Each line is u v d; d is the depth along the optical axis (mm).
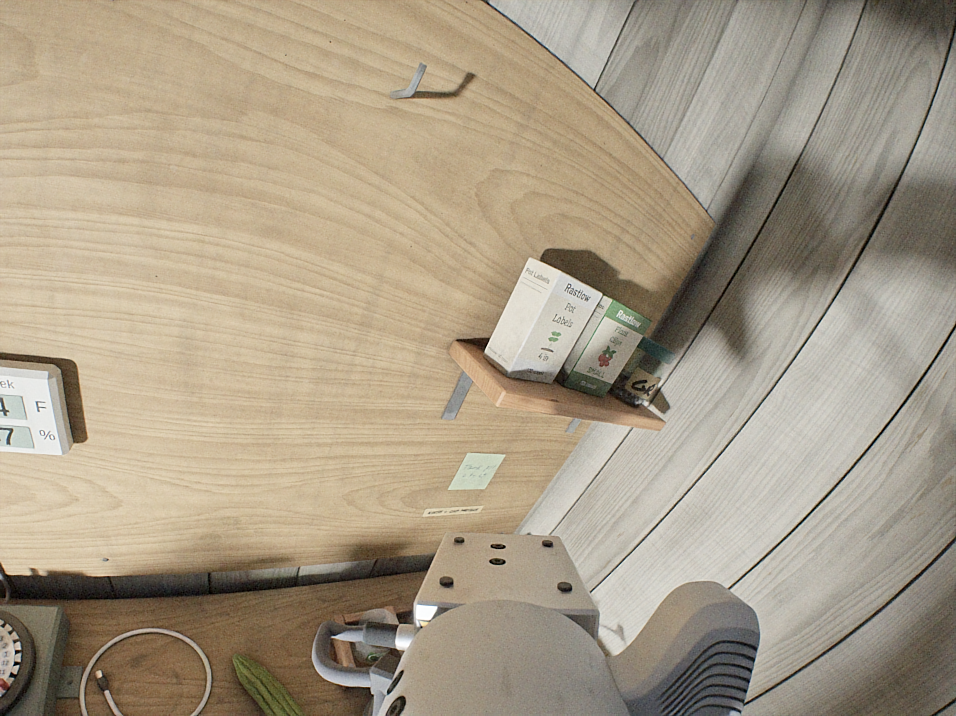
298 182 249
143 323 262
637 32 262
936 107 197
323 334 333
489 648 85
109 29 140
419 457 490
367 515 523
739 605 82
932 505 248
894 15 195
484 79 246
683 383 524
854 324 327
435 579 148
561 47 257
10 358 225
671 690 82
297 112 219
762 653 383
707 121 349
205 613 464
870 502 306
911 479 270
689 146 364
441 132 262
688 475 507
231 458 374
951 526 227
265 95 204
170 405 312
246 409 347
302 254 283
